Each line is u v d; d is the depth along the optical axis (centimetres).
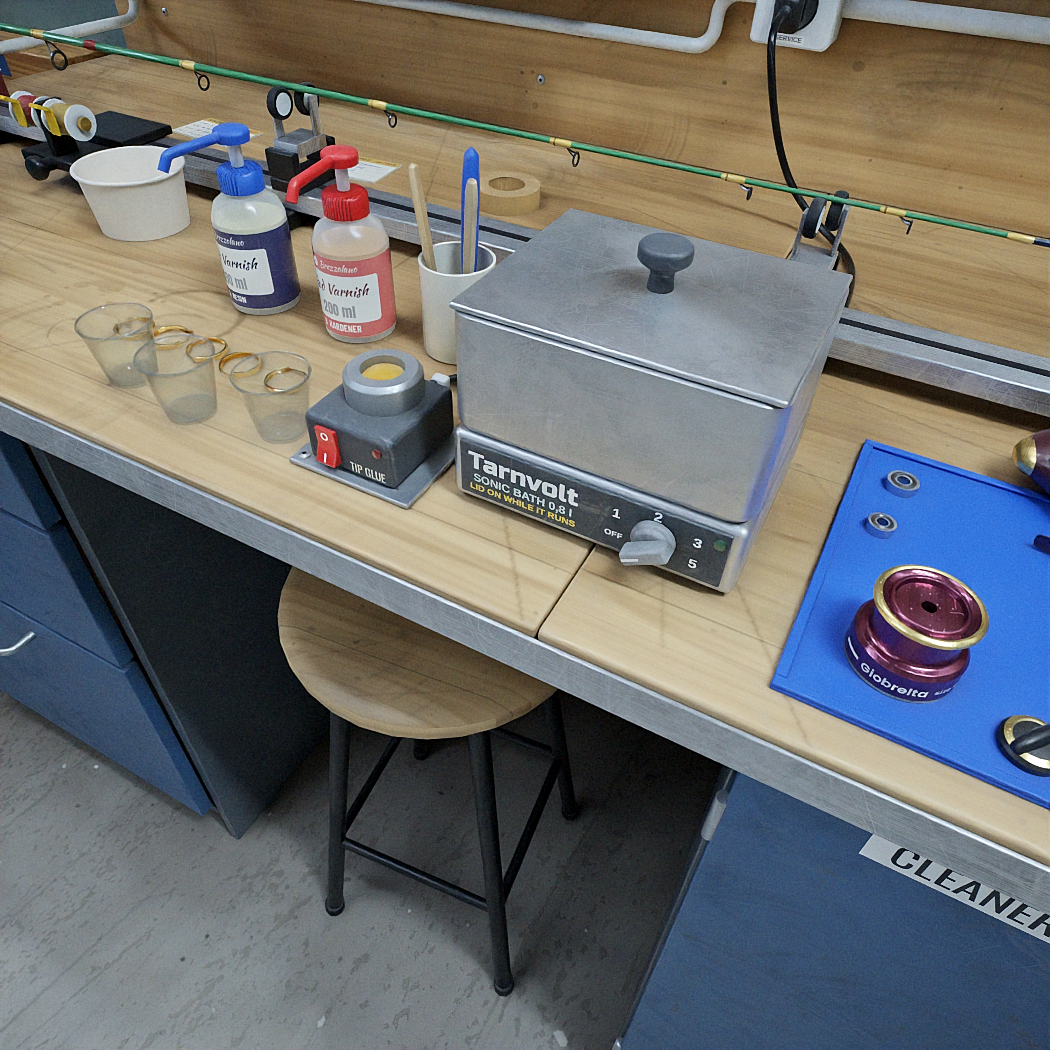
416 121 96.9
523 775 130.5
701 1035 71.4
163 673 92.2
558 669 39.9
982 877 33.9
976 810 33.0
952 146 75.7
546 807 126.5
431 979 107.9
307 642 71.7
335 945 110.7
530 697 68.8
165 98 100.6
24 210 74.2
